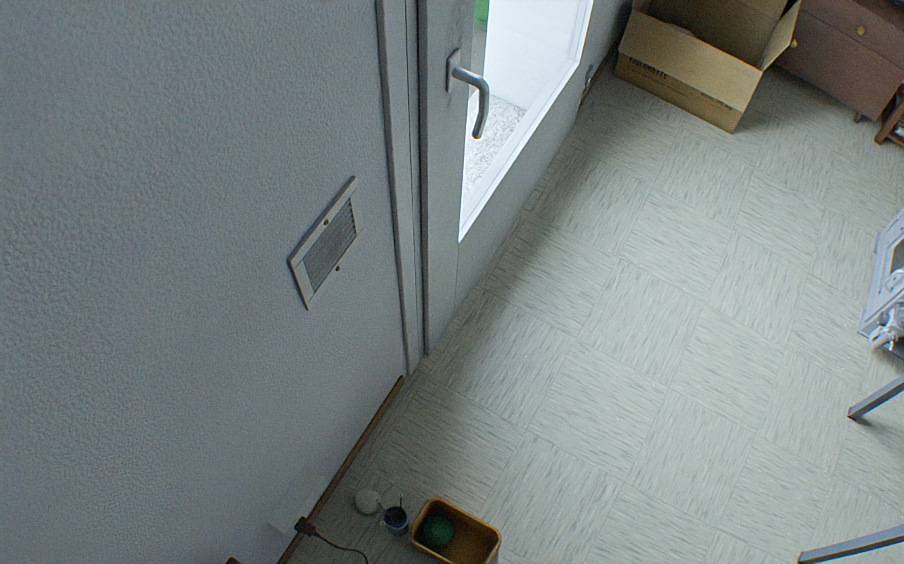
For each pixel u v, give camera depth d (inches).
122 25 16.46
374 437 68.36
